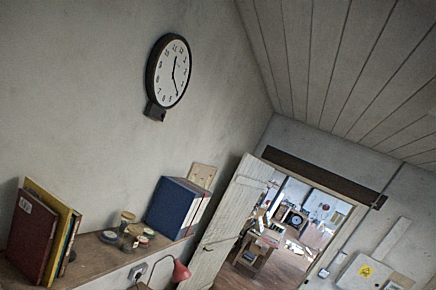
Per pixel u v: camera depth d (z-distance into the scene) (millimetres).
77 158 891
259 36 1399
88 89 790
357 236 2691
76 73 732
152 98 1021
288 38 1286
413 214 2463
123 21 772
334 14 975
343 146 2646
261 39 1421
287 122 2851
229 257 5375
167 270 2546
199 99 1378
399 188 2486
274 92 2217
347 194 2684
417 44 934
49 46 639
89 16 682
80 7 652
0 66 576
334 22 1018
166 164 1439
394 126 1742
